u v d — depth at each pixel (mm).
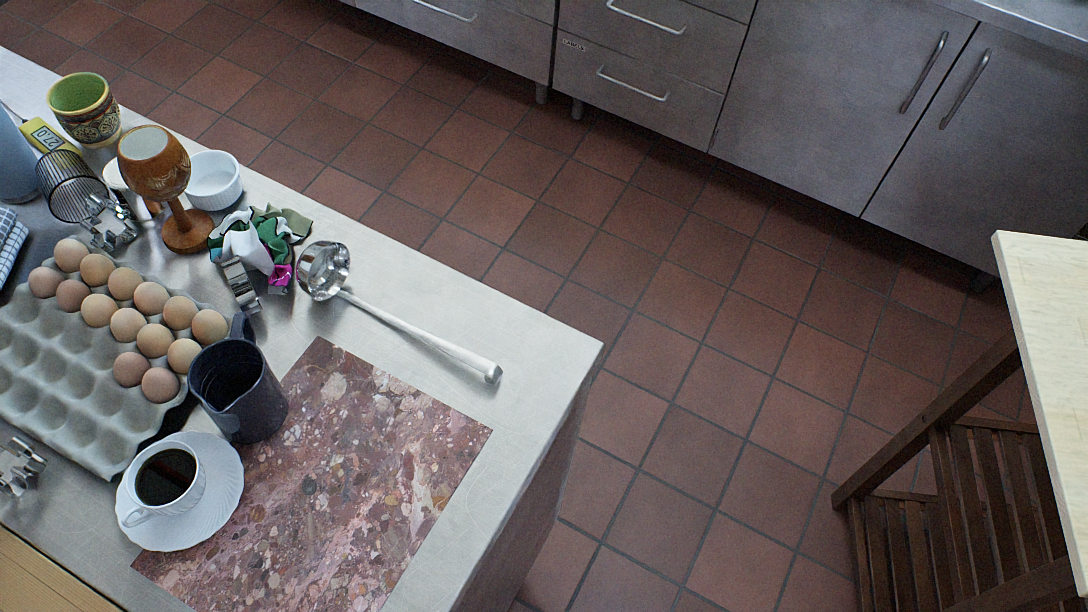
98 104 1164
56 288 1048
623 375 2022
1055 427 958
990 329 2157
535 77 2357
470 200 2305
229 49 2601
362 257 1143
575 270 2191
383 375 1040
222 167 1200
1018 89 1669
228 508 915
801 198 2377
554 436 1033
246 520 928
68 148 1200
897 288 2216
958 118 1788
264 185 1205
